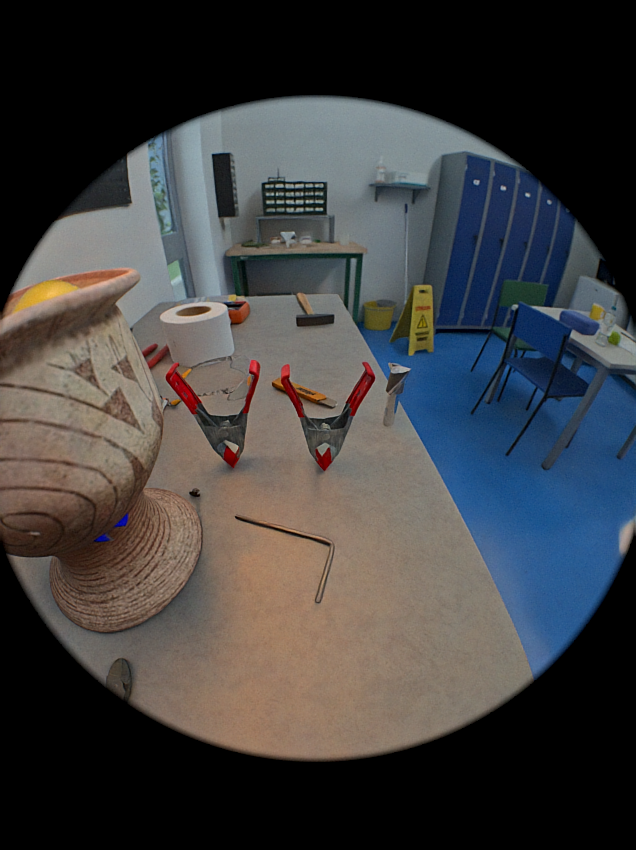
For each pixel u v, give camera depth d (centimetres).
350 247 246.9
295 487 38.4
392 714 19.8
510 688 20.1
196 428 48.1
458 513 35.1
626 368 113.3
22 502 13.0
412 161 250.2
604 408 212.7
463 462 166.5
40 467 13.3
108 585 24.3
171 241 179.8
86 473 15.4
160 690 20.6
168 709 19.4
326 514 35.2
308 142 235.6
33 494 13.3
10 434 11.8
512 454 171.3
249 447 44.5
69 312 12.0
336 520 34.5
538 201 231.9
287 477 39.8
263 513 35.2
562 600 102.4
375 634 24.9
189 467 41.1
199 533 32.0
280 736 18.6
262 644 24.2
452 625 25.2
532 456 169.7
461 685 21.1
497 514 138.0
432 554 31.0
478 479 156.1
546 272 279.3
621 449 163.1
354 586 28.5
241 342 76.4
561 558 117.3
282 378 30.7
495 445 177.9
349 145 239.3
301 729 19.1
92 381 15.1
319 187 242.4
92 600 24.0
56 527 15.0
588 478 154.1
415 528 33.6
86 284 21.7
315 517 34.8
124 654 22.5
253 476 39.9
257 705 20.4
